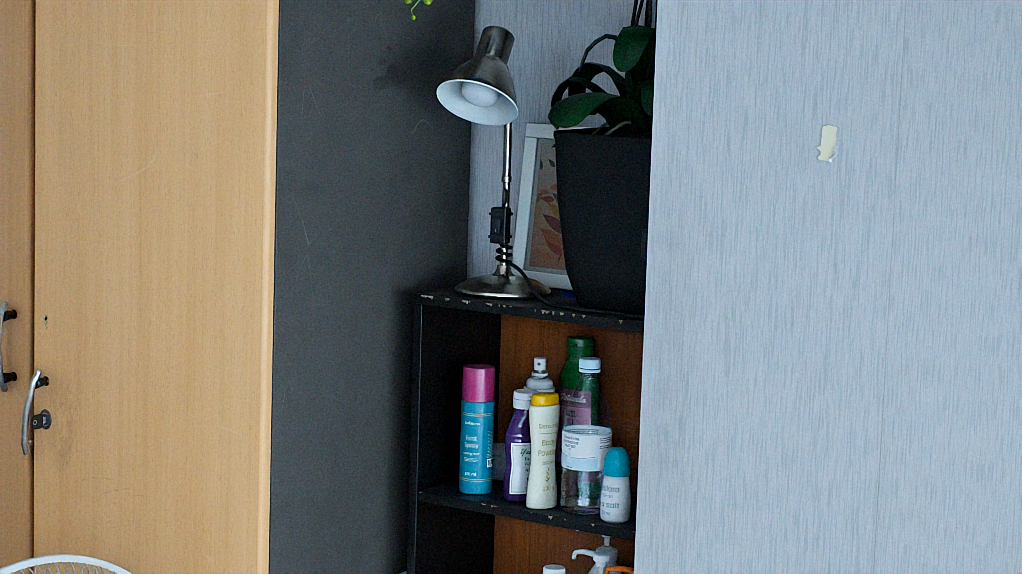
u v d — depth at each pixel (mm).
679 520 3005
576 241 3180
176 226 3190
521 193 3447
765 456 2924
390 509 3417
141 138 3210
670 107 2952
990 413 2746
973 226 2735
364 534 3366
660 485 3016
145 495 3274
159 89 3182
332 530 3297
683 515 3001
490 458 3343
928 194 2763
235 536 3185
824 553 2890
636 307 3159
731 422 2947
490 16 3480
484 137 3508
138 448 3272
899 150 2779
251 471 3157
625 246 3136
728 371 2942
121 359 3274
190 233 3176
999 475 2748
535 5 3433
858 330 2833
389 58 3296
